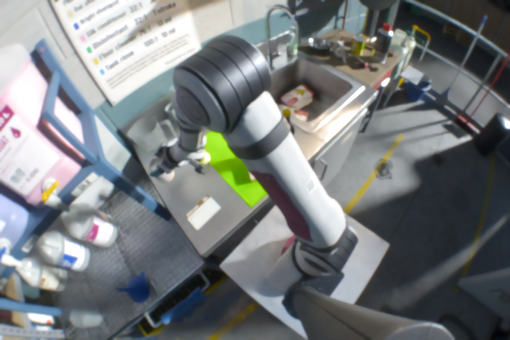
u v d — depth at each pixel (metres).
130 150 0.832
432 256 1.204
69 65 0.435
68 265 0.531
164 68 0.726
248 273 0.556
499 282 0.654
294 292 0.357
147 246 0.734
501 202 1.319
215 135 0.801
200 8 0.667
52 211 0.340
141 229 0.775
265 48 1.041
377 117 1.992
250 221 0.706
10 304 0.226
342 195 1.556
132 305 0.564
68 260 0.529
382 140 1.827
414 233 1.327
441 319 0.890
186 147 0.349
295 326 0.463
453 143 1.765
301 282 0.376
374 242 0.580
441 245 1.236
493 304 0.756
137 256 0.674
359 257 0.560
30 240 0.293
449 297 0.994
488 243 1.142
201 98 0.138
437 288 1.059
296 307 0.256
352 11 1.386
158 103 0.796
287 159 0.188
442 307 0.965
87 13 0.379
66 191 0.361
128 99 0.692
